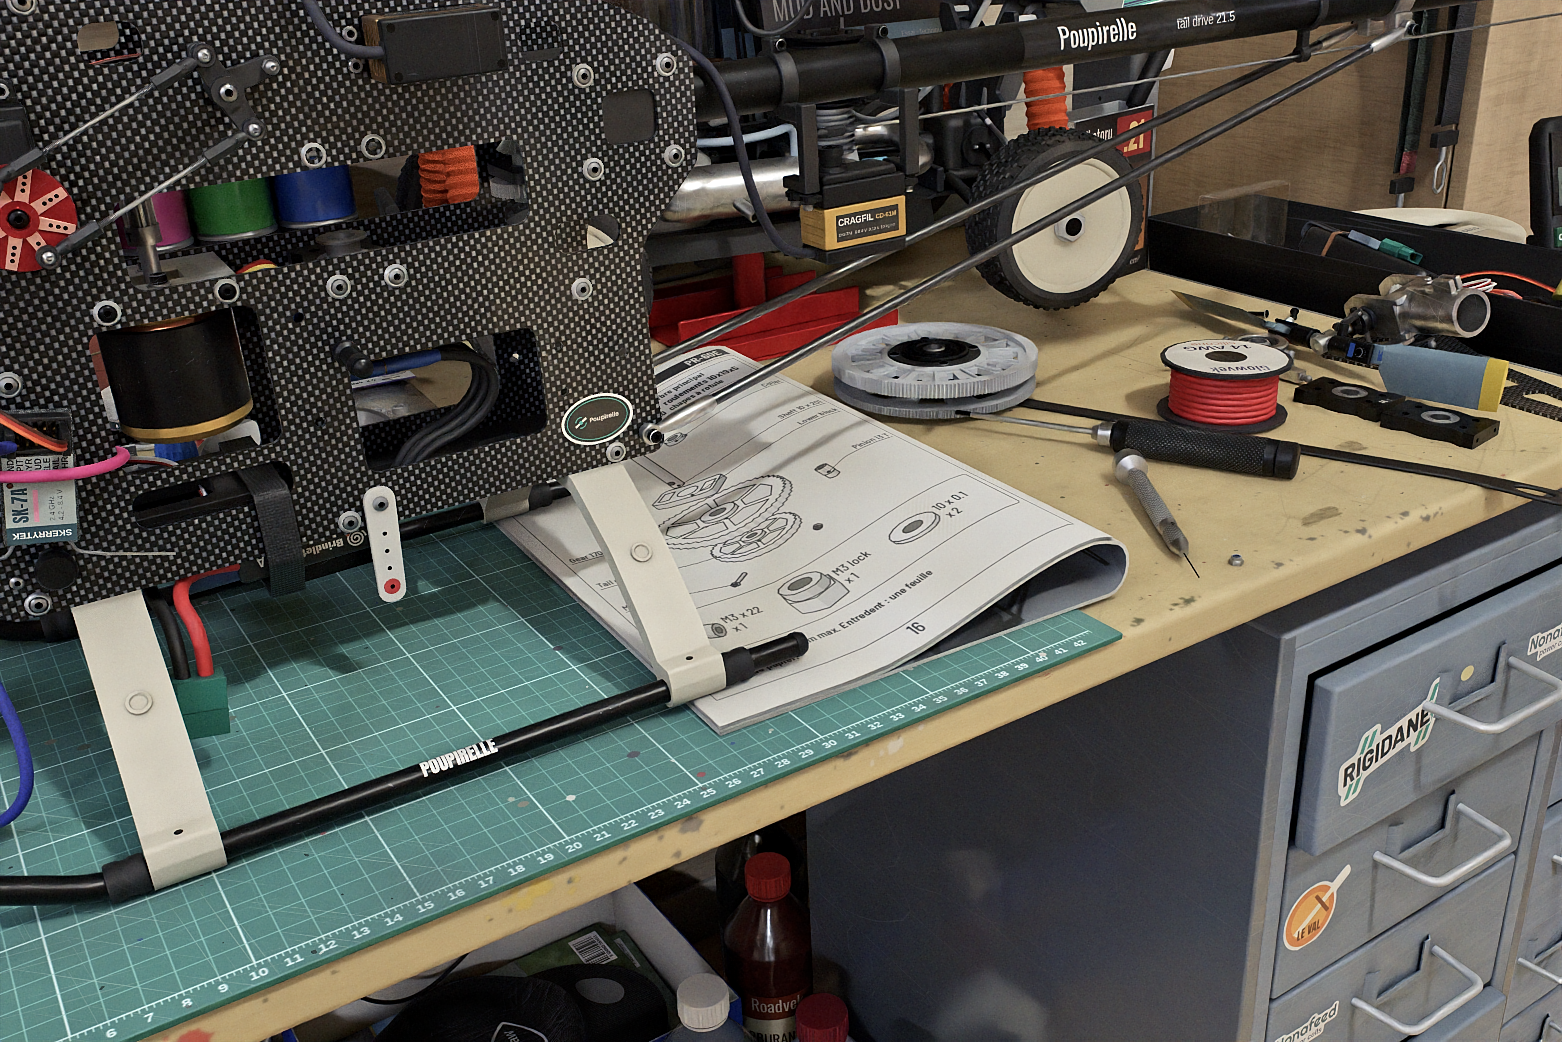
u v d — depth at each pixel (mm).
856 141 963
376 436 575
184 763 465
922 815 1007
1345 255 1060
